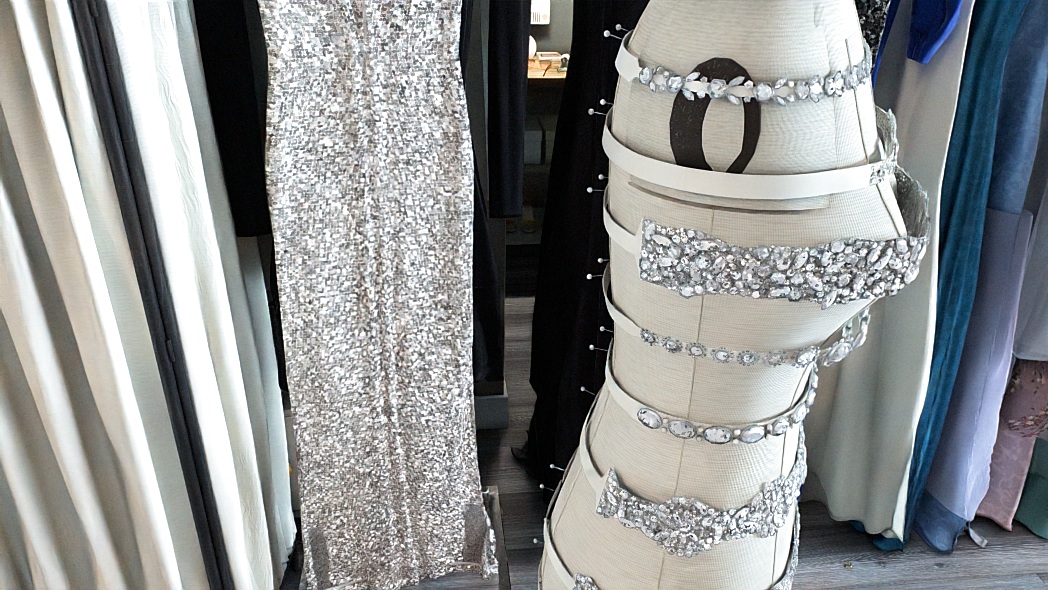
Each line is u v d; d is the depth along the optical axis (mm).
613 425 684
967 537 2187
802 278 521
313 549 1700
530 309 3352
